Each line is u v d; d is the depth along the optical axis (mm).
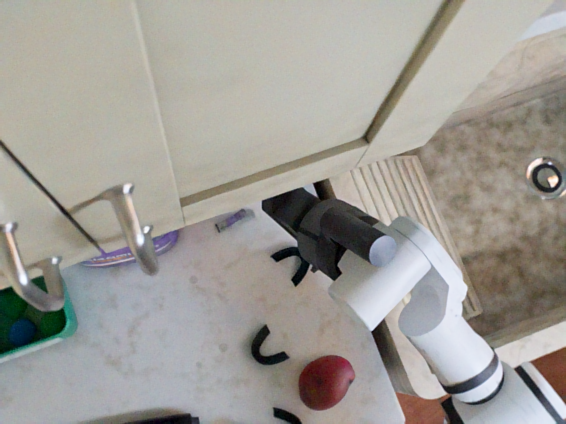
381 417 1098
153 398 1074
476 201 1413
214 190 557
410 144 630
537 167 1440
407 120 544
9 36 238
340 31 355
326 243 814
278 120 456
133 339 1090
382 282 755
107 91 305
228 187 558
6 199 389
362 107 496
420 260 765
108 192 436
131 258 1065
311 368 1052
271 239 1144
